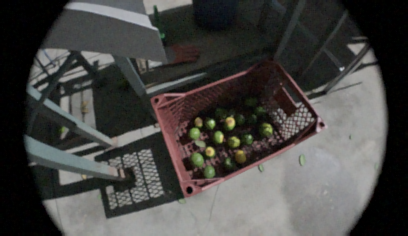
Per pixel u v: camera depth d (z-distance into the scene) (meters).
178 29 0.786
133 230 0.717
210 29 0.767
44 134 0.923
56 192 0.777
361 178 0.793
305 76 1.075
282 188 0.793
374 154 0.846
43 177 0.807
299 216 0.734
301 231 0.705
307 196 0.772
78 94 1.046
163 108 0.603
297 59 1.155
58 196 0.769
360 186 0.774
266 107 0.833
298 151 0.871
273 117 0.806
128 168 0.842
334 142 0.888
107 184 0.806
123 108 0.993
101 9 0.271
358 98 1.016
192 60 0.677
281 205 0.760
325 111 0.973
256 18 1.362
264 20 1.190
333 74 1.101
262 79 0.736
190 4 1.461
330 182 0.795
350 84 1.065
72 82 1.092
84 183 0.805
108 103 1.010
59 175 0.818
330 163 0.838
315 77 1.086
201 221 0.738
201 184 0.602
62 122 0.546
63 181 0.805
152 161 0.857
